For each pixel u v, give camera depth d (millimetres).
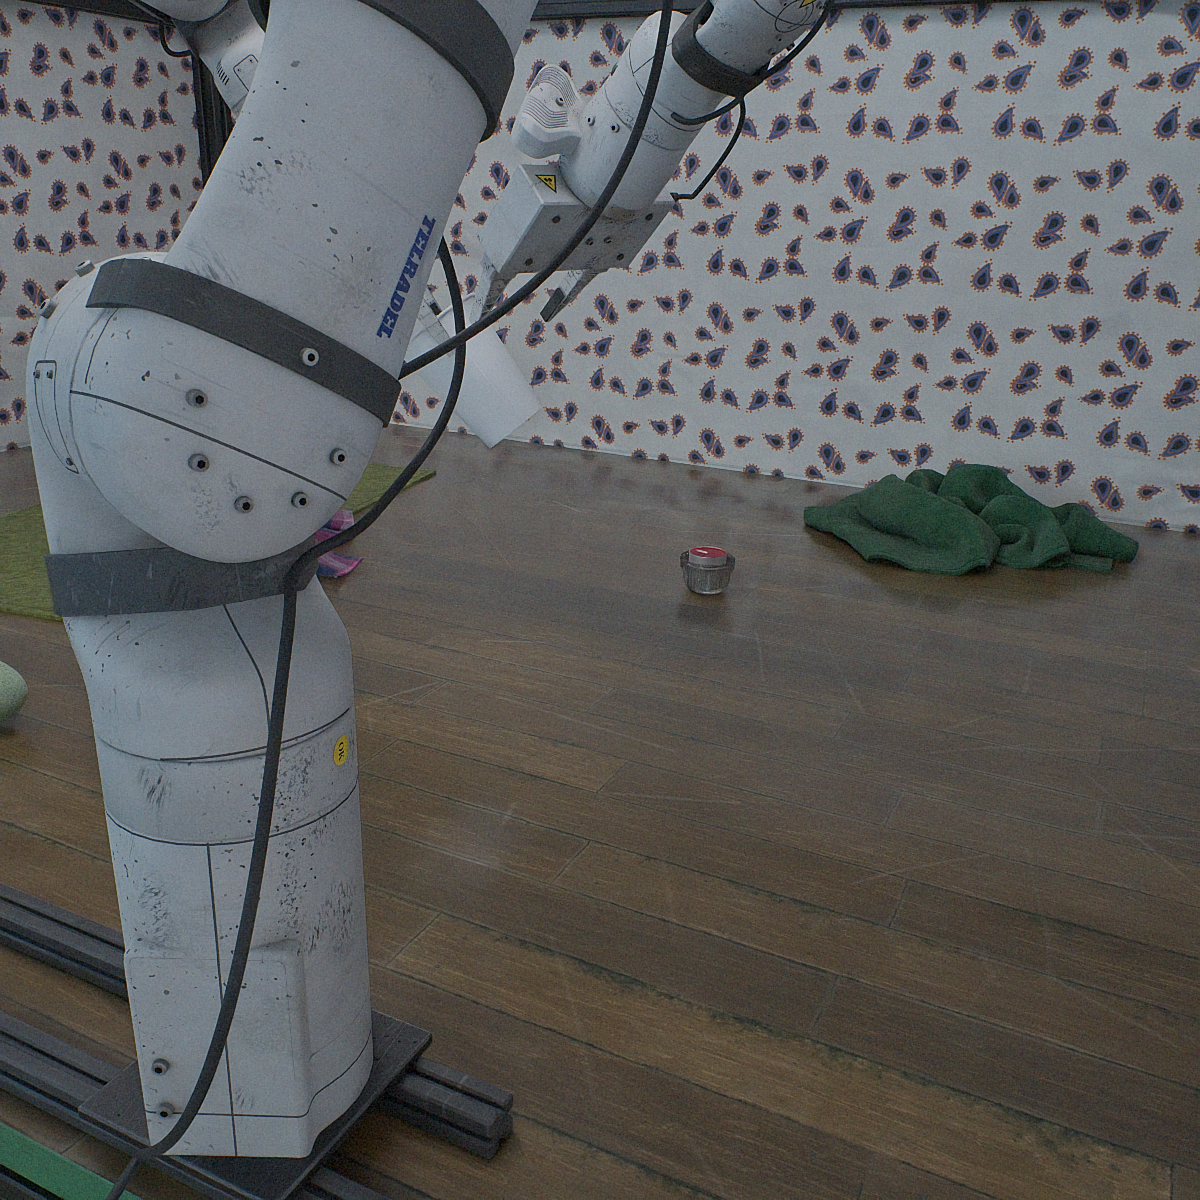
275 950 398
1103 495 1416
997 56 1322
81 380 321
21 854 661
